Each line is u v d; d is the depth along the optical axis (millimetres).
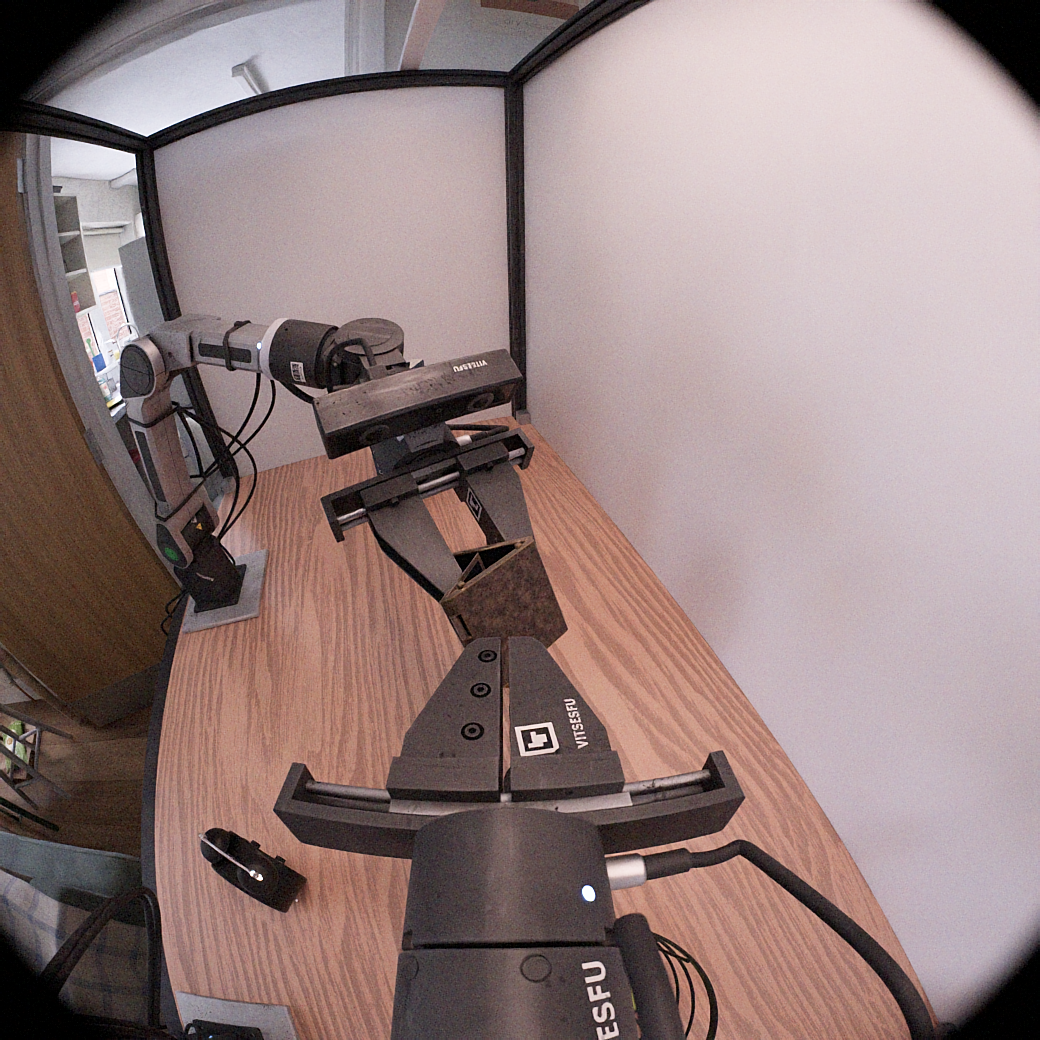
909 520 206
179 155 342
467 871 71
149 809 275
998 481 133
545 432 880
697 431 421
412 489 239
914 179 109
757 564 377
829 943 180
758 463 347
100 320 1537
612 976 50
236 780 334
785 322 268
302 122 413
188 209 424
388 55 430
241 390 700
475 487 257
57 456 565
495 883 68
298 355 279
